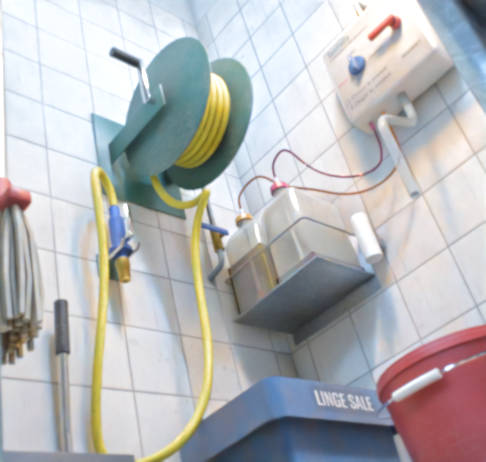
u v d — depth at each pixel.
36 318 0.790
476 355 0.944
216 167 1.654
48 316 1.339
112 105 1.903
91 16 2.106
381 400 1.094
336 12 1.977
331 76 1.787
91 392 1.248
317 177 1.869
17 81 1.692
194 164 1.680
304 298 1.643
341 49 1.781
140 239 1.652
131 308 1.499
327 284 1.612
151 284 1.585
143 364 1.428
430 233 1.549
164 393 1.420
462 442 0.927
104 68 1.985
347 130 1.827
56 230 1.487
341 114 1.859
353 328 1.648
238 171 2.142
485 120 1.513
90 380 1.317
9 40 1.767
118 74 2.016
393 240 1.622
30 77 1.735
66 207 1.548
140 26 2.277
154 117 1.678
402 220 1.617
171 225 1.764
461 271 1.466
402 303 1.559
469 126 1.540
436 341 0.986
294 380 1.223
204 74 1.554
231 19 2.387
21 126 1.606
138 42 2.205
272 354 1.729
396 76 1.615
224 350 1.619
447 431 0.943
